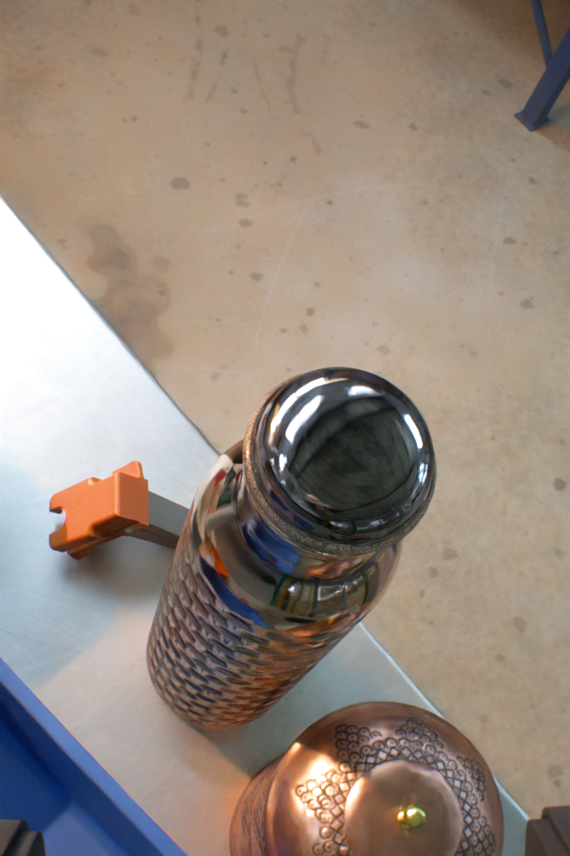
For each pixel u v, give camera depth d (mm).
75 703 503
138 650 519
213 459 567
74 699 504
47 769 480
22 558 526
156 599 531
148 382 577
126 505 492
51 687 504
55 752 442
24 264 592
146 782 495
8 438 550
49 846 471
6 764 482
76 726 499
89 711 503
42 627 515
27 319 579
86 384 570
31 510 537
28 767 483
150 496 512
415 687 538
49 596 521
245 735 512
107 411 566
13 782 479
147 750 501
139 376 578
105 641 518
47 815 476
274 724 517
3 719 483
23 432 552
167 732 506
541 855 113
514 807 522
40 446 551
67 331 580
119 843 471
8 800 475
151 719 507
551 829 116
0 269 588
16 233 599
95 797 442
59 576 526
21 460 546
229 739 510
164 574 537
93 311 588
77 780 446
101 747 497
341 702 528
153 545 542
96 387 570
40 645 511
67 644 514
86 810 475
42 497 541
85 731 499
